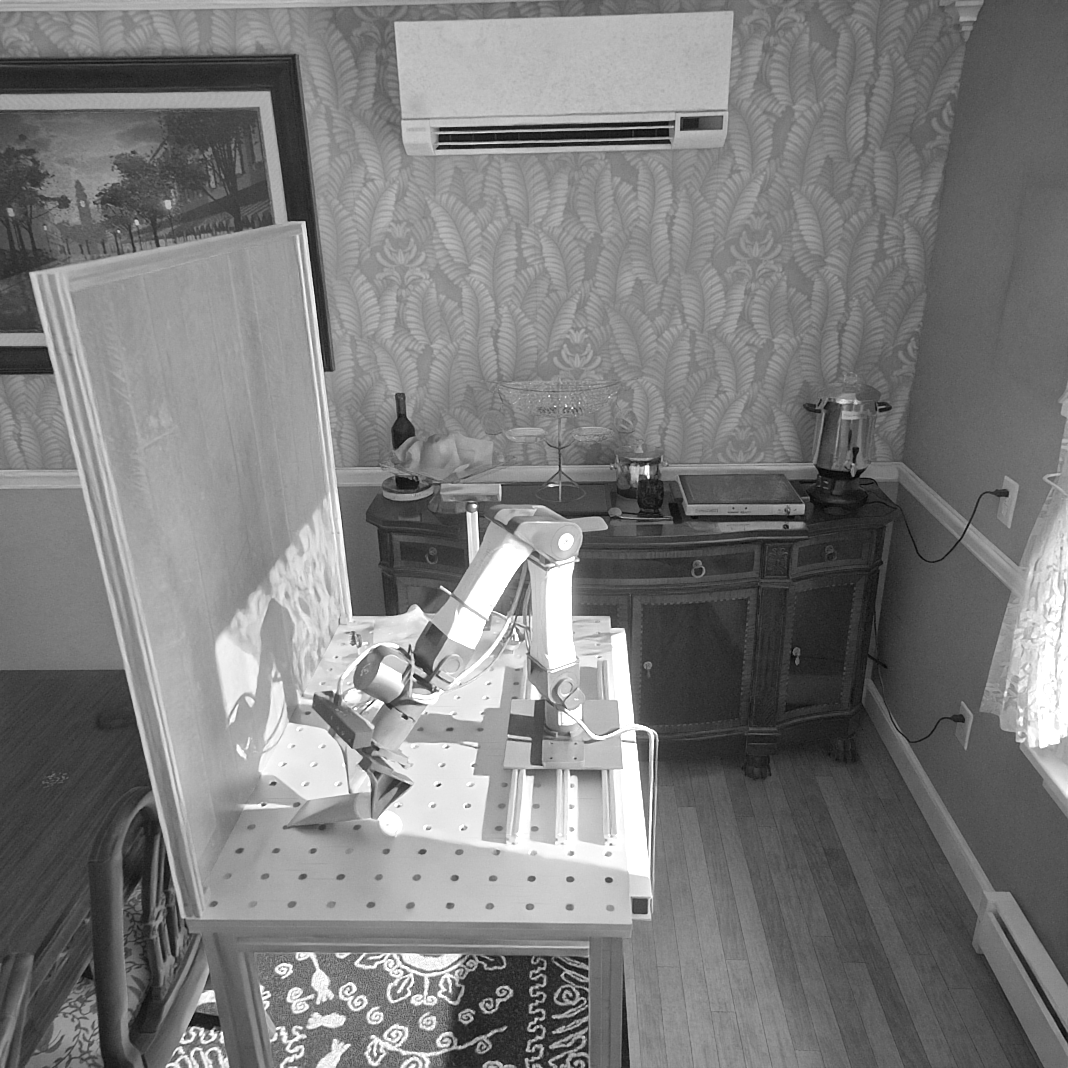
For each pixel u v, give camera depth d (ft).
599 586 8.428
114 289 3.362
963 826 7.995
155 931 5.105
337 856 4.278
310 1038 6.686
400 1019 6.809
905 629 9.323
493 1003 6.916
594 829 4.407
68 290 2.951
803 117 8.165
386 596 9.138
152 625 3.637
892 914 7.667
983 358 7.535
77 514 9.979
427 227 8.650
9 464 9.775
